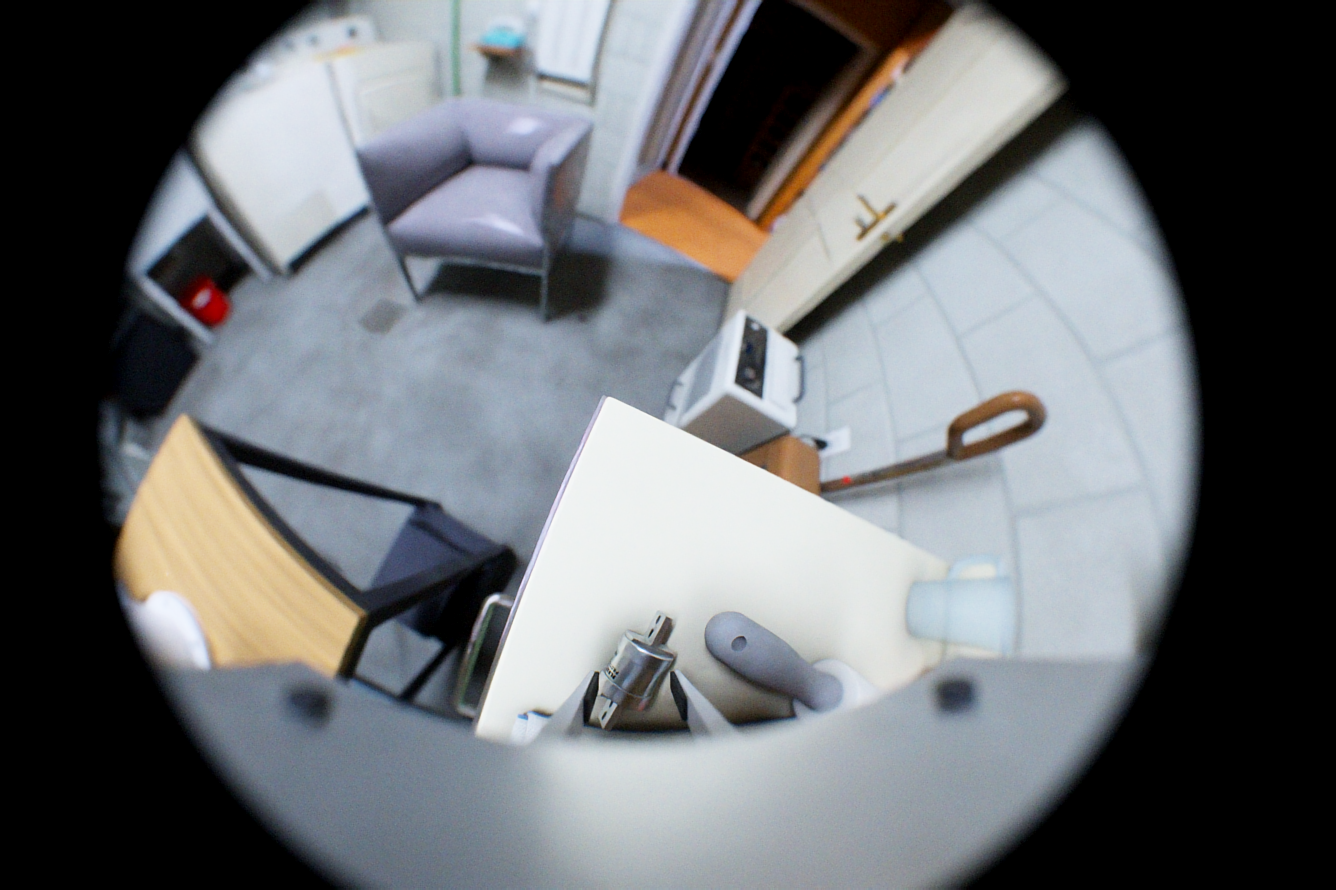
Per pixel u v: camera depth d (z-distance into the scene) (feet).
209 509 0.262
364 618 0.426
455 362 3.219
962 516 0.990
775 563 0.569
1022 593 0.559
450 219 2.224
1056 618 0.378
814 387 2.735
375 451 2.521
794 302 2.709
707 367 2.888
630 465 0.527
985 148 0.648
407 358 2.976
